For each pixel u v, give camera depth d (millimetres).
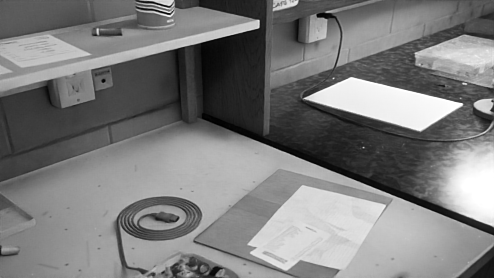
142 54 921
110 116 1187
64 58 865
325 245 878
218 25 1041
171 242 894
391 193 1049
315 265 836
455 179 1069
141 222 944
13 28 976
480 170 1100
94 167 1117
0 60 858
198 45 1275
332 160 1139
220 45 1222
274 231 913
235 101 1260
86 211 975
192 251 873
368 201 994
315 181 1057
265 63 1151
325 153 1166
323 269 828
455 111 1360
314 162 1157
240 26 1047
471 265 843
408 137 1226
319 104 1404
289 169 1106
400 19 1811
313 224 927
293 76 1554
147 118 1257
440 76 1577
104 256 863
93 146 1187
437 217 955
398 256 861
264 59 1147
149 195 1021
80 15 1051
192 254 837
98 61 870
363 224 928
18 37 969
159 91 1251
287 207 972
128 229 921
